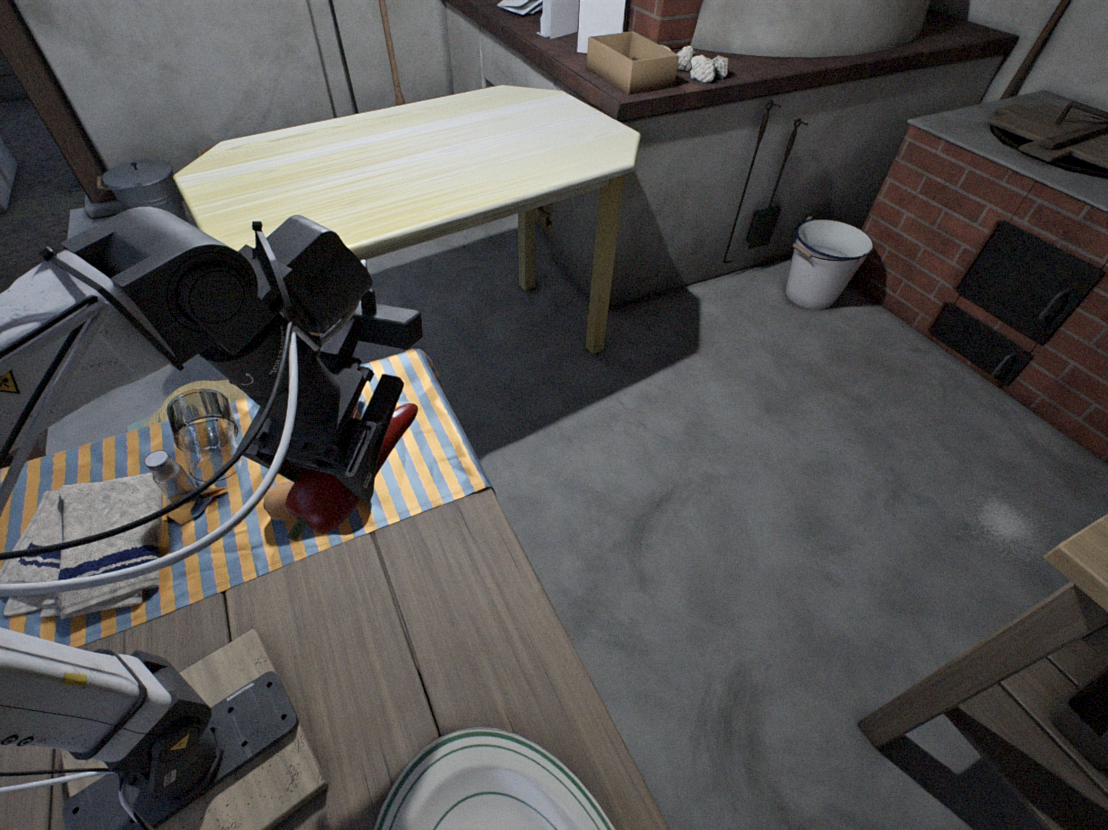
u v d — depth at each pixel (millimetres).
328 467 469
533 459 1813
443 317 2281
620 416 1947
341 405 473
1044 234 1814
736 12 1995
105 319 293
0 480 802
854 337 2265
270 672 617
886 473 1813
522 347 2172
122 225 325
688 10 2007
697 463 1820
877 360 2176
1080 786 1059
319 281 402
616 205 1735
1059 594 814
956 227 2043
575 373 2084
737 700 1348
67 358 292
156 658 505
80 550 697
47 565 694
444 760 565
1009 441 1918
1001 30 2380
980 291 2029
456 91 2995
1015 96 2253
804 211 2482
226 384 1362
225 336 344
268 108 2742
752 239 2386
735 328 2283
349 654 657
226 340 345
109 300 283
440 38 2870
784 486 1769
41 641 389
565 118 1749
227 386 1232
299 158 1519
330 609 692
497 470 1781
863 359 2177
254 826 535
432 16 2791
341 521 525
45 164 3069
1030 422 1979
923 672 1403
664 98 1783
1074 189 1722
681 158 1989
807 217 2519
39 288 293
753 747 1283
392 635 673
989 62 2372
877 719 1248
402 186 1430
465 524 775
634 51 1922
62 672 381
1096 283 1736
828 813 1203
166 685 487
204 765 540
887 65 2108
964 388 2085
